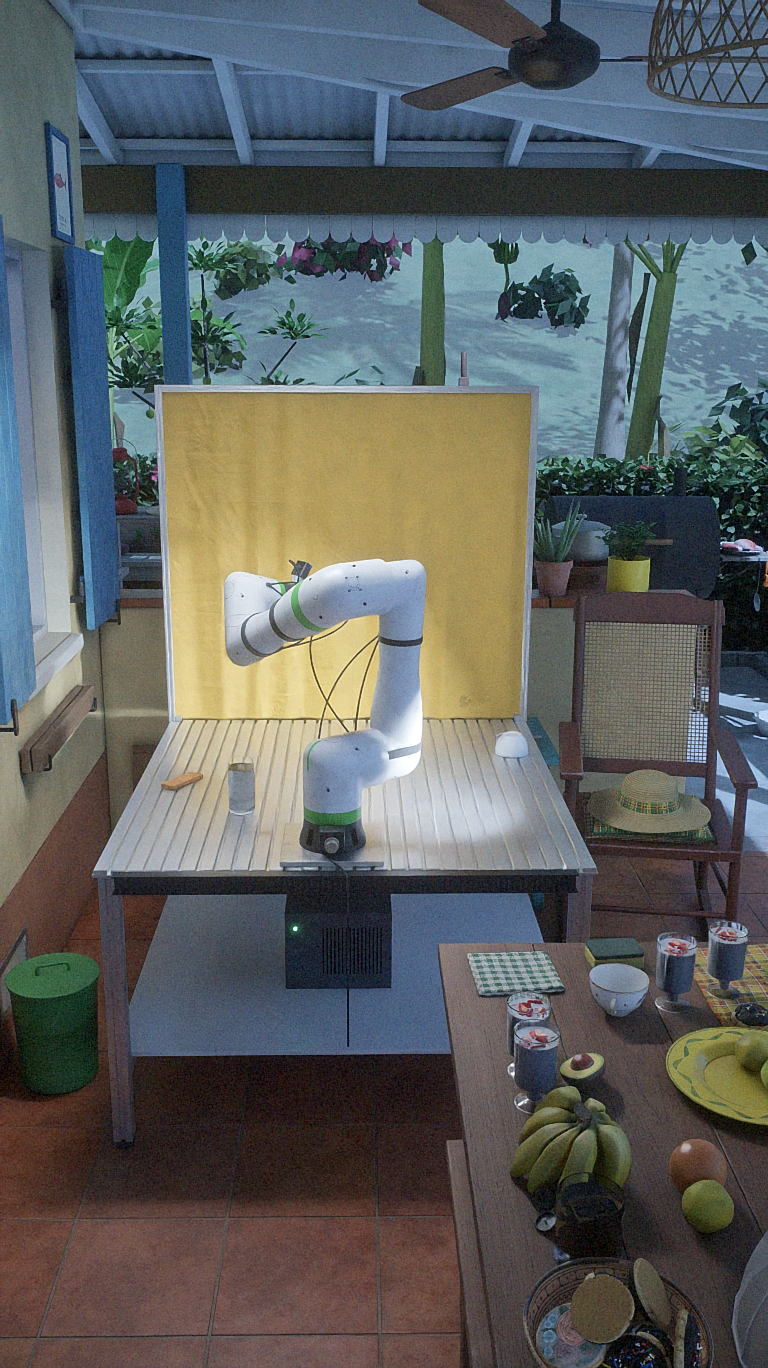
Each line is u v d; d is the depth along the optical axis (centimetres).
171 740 357.2
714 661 395.5
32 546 381.5
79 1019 301.9
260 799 307.3
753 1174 161.2
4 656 288.2
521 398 353.9
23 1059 304.7
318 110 518.1
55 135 367.0
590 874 266.4
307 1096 304.3
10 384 298.3
